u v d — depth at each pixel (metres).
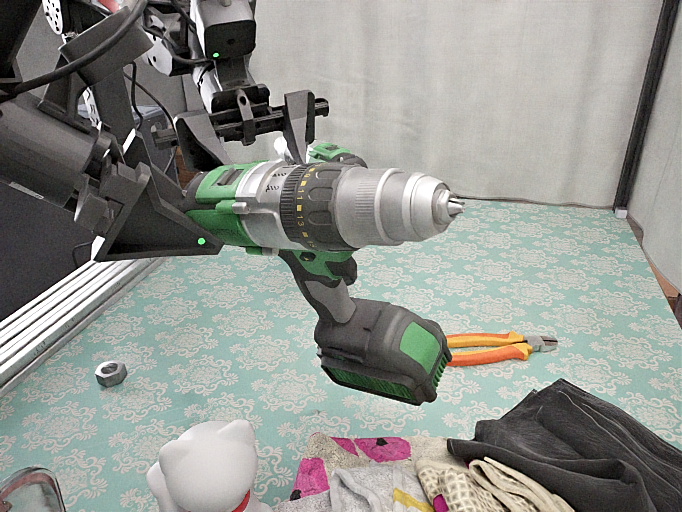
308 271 0.376
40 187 0.308
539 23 0.939
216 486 0.360
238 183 0.333
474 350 0.666
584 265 0.850
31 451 0.541
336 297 0.395
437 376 0.424
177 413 0.583
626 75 0.930
